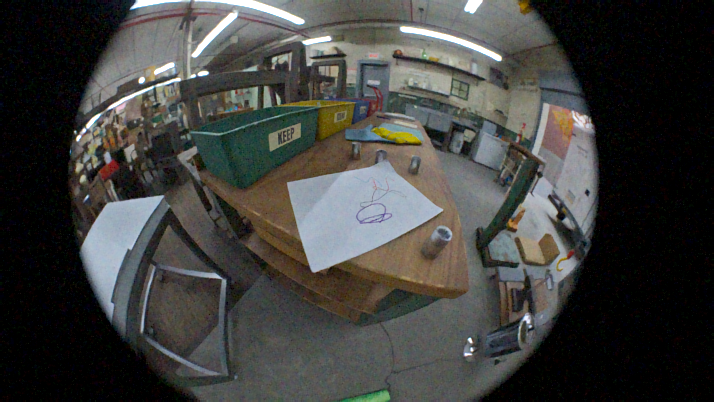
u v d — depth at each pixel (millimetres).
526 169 477
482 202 1513
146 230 217
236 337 430
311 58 3902
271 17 2124
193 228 1070
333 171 386
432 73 2751
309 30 3329
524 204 1333
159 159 1311
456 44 1925
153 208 279
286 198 291
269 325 564
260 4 1051
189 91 314
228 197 291
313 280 441
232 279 760
